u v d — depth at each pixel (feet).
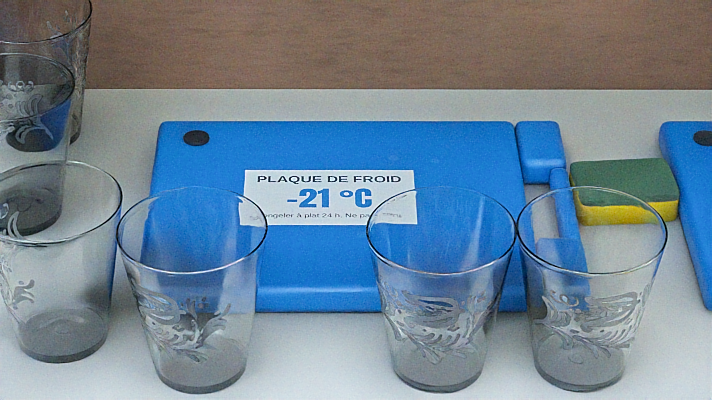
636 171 5.499
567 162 5.727
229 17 6.221
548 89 6.410
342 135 5.665
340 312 5.073
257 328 5.009
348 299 5.024
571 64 6.351
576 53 6.325
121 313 5.059
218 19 6.225
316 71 6.353
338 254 5.138
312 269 5.077
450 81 6.385
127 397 4.761
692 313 5.085
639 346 4.960
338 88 6.395
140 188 5.580
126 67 6.332
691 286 5.190
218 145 5.609
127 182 5.607
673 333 5.009
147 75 6.352
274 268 5.079
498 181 5.458
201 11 6.205
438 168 5.514
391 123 5.727
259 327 5.013
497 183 5.448
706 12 6.236
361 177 5.466
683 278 5.222
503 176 5.481
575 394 4.789
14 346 4.933
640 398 4.779
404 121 5.743
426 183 5.445
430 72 6.362
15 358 4.890
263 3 6.190
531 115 5.962
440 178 5.468
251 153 5.573
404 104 6.012
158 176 5.463
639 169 5.508
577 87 6.407
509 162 5.546
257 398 4.763
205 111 5.962
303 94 6.059
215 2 6.186
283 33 6.261
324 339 4.972
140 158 5.722
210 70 6.344
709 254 5.156
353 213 5.306
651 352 4.939
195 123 5.715
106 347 4.933
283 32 6.258
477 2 6.200
